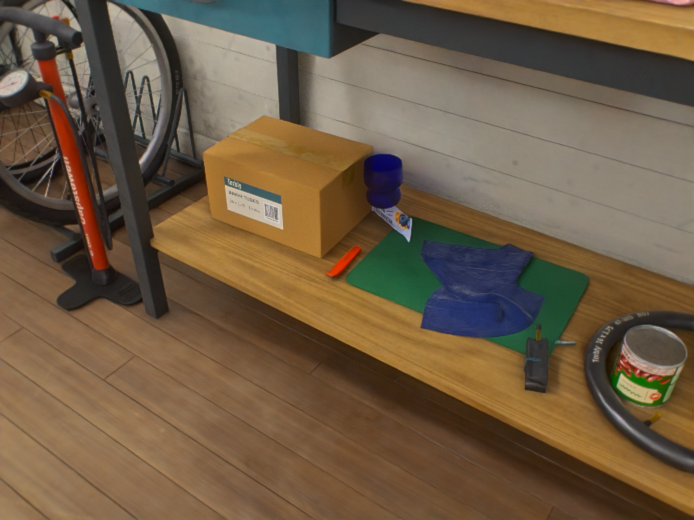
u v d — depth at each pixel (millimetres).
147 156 1964
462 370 1163
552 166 1441
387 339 1223
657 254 1402
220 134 2027
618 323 1218
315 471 1251
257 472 1248
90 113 1722
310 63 1686
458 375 1154
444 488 1225
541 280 1358
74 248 1773
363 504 1197
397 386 1421
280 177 1351
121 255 1779
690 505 958
